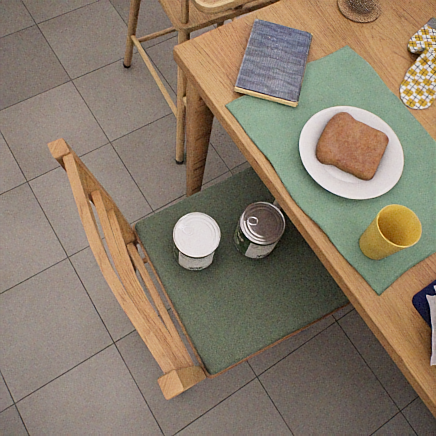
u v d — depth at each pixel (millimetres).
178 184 1620
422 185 827
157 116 1722
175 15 1187
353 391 1398
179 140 1544
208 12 960
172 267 1014
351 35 957
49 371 1348
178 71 1308
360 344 1455
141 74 1791
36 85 1730
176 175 1633
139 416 1321
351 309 1497
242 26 941
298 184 802
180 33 1199
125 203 1575
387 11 993
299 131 848
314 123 839
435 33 974
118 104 1728
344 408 1377
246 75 868
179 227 929
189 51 904
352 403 1384
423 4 1010
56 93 1724
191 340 968
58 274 1461
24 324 1393
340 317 1483
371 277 748
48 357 1362
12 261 1464
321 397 1383
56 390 1329
